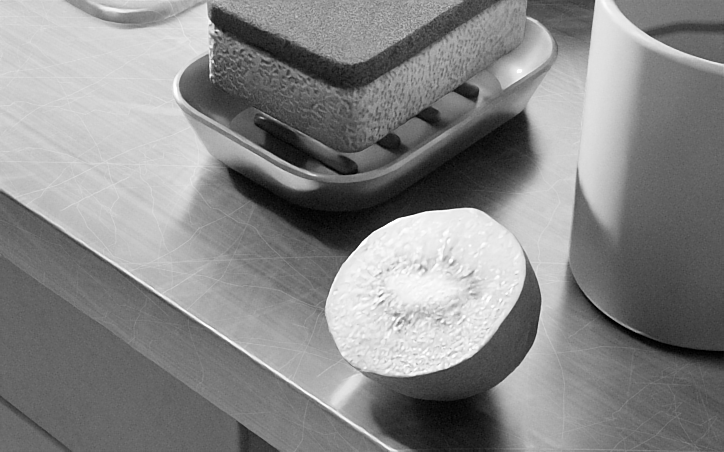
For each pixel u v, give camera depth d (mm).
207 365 458
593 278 452
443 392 406
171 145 519
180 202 495
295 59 468
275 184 484
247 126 519
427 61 483
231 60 489
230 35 485
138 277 466
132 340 482
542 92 551
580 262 457
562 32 584
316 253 477
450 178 509
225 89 498
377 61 461
